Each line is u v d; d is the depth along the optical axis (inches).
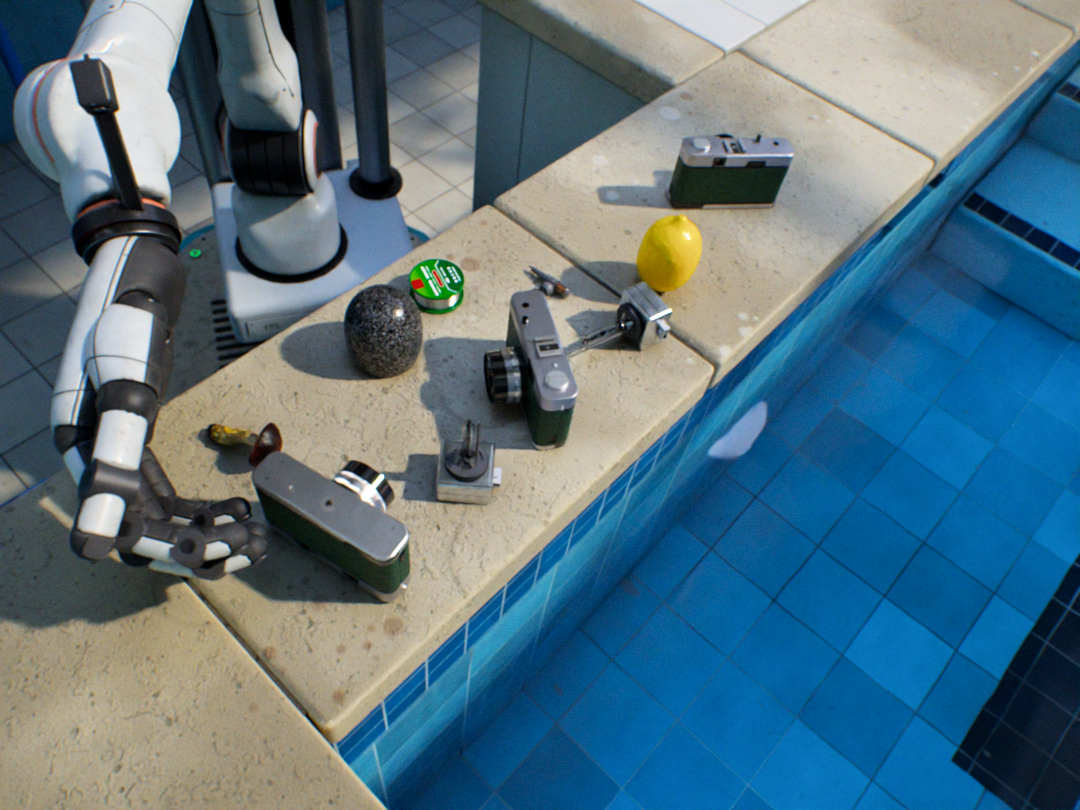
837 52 42.49
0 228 74.89
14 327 68.64
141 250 20.55
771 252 33.07
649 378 28.68
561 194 33.86
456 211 82.22
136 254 20.42
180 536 18.71
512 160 52.41
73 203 21.15
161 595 22.54
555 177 34.46
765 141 32.89
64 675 21.09
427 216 81.39
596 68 42.16
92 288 19.80
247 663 21.74
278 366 27.41
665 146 36.43
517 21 44.07
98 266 20.11
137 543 18.48
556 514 25.33
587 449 26.71
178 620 22.19
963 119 40.03
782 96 39.64
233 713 20.95
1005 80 42.52
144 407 18.56
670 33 41.91
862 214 35.04
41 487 24.05
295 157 43.02
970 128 39.83
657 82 40.04
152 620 22.12
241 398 26.53
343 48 96.59
